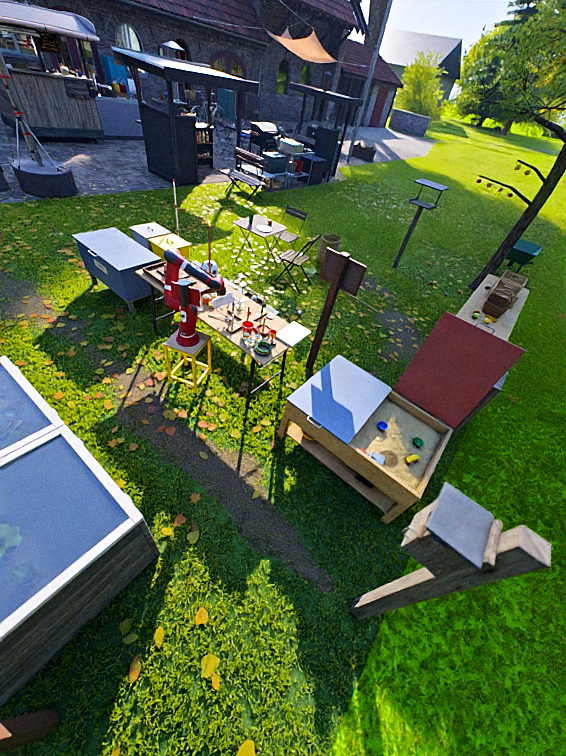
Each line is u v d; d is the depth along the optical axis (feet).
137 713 5.333
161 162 23.776
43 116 24.557
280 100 56.393
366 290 17.195
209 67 25.250
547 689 6.455
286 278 16.489
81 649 5.730
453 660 6.460
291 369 11.766
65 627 5.270
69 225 16.553
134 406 9.460
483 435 10.977
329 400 8.362
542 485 9.898
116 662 5.683
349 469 8.671
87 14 33.186
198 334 9.524
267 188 27.368
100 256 11.227
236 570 6.919
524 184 51.347
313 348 11.153
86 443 8.395
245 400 10.278
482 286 14.176
